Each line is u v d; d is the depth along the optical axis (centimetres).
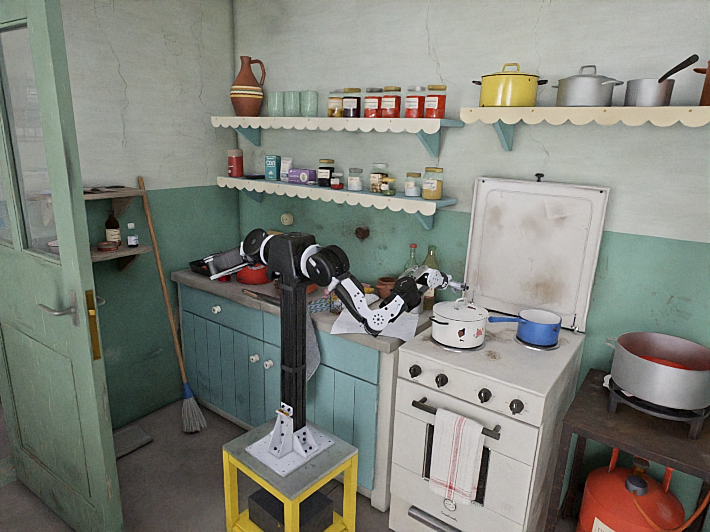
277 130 258.6
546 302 186.5
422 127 182.8
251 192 269.4
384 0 206.4
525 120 160.1
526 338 169.1
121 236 233.0
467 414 153.8
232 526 174.0
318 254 135.4
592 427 146.2
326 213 249.9
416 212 199.7
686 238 159.3
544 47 173.1
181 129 248.5
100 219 223.2
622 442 139.7
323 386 204.2
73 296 143.6
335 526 174.2
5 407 200.8
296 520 148.5
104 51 210.9
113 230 220.8
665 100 144.4
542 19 171.6
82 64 204.7
